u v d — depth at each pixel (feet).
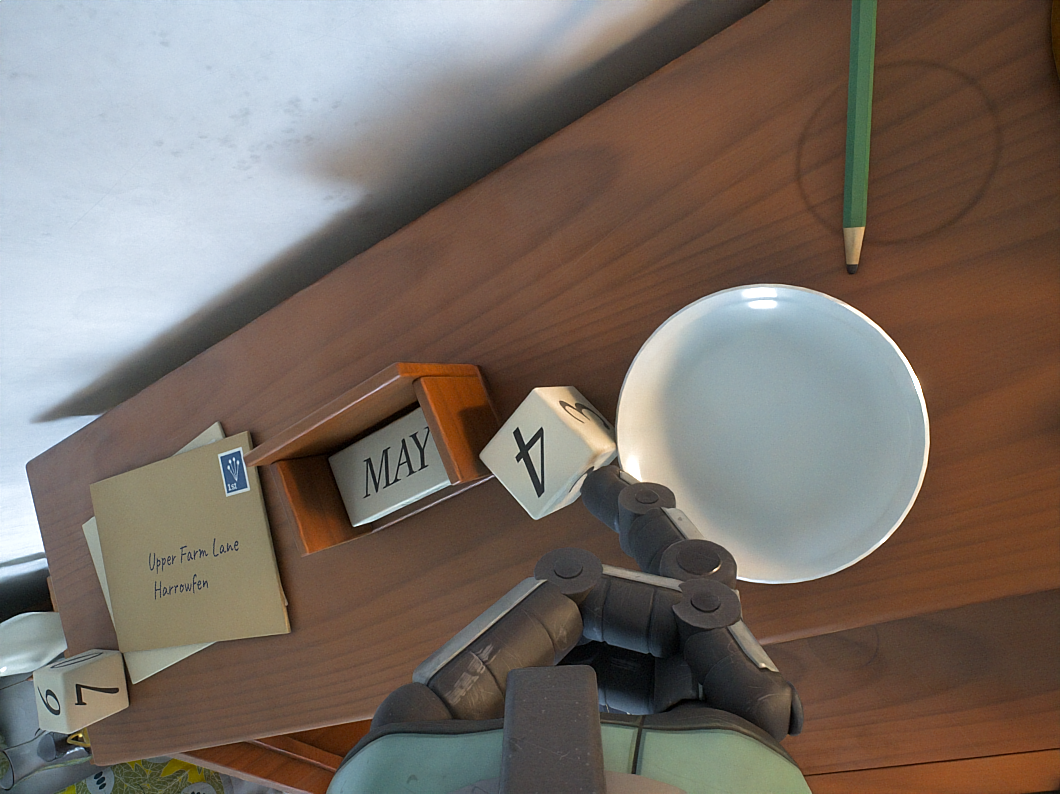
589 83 0.963
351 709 1.078
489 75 0.864
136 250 0.980
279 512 1.140
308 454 0.963
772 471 0.756
